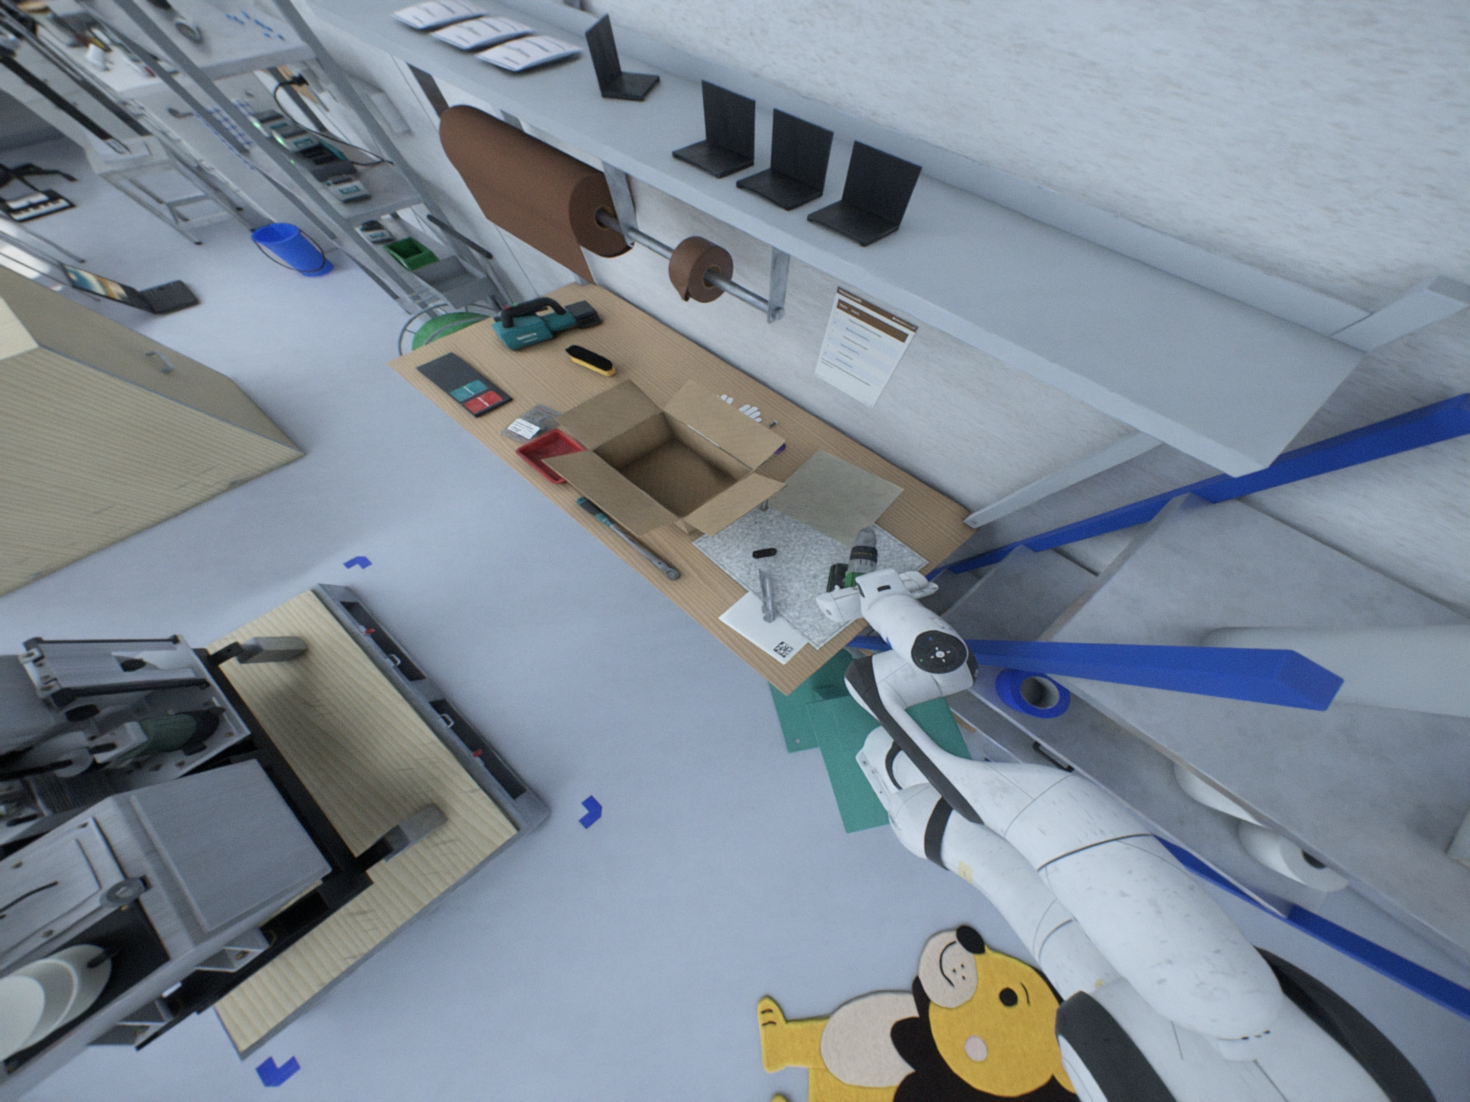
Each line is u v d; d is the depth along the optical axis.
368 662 1.581
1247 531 0.605
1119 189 0.465
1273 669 0.292
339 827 1.364
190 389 1.850
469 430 1.180
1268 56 0.347
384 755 1.453
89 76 2.473
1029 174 0.504
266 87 2.188
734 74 0.567
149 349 1.914
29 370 1.360
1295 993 0.283
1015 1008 1.316
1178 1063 0.268
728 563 1.022
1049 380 0.399
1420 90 0.319
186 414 1.707
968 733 1.554
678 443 1.171
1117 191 0.467
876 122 0.563
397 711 1.512
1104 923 0.300
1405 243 0.376
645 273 1.244
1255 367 0.386
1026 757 1.158
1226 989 0.256
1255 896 0.733
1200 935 0.276
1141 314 0.414
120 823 0.841
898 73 0.508
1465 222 0.349
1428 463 0.481
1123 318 0.411
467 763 1.460
